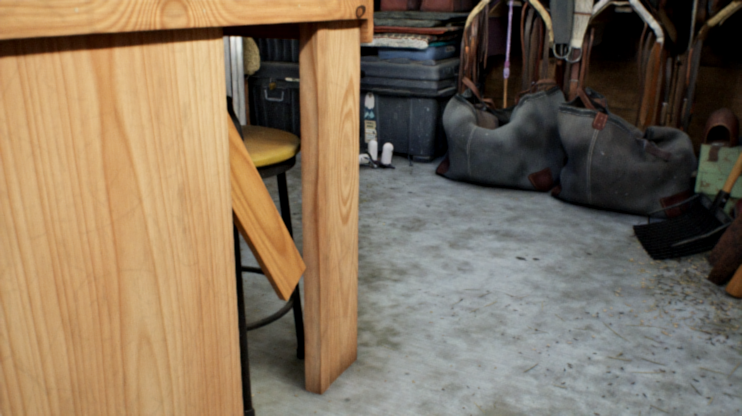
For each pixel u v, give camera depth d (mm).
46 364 807
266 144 1356
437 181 3218
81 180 813
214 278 1080
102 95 822
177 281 1001
